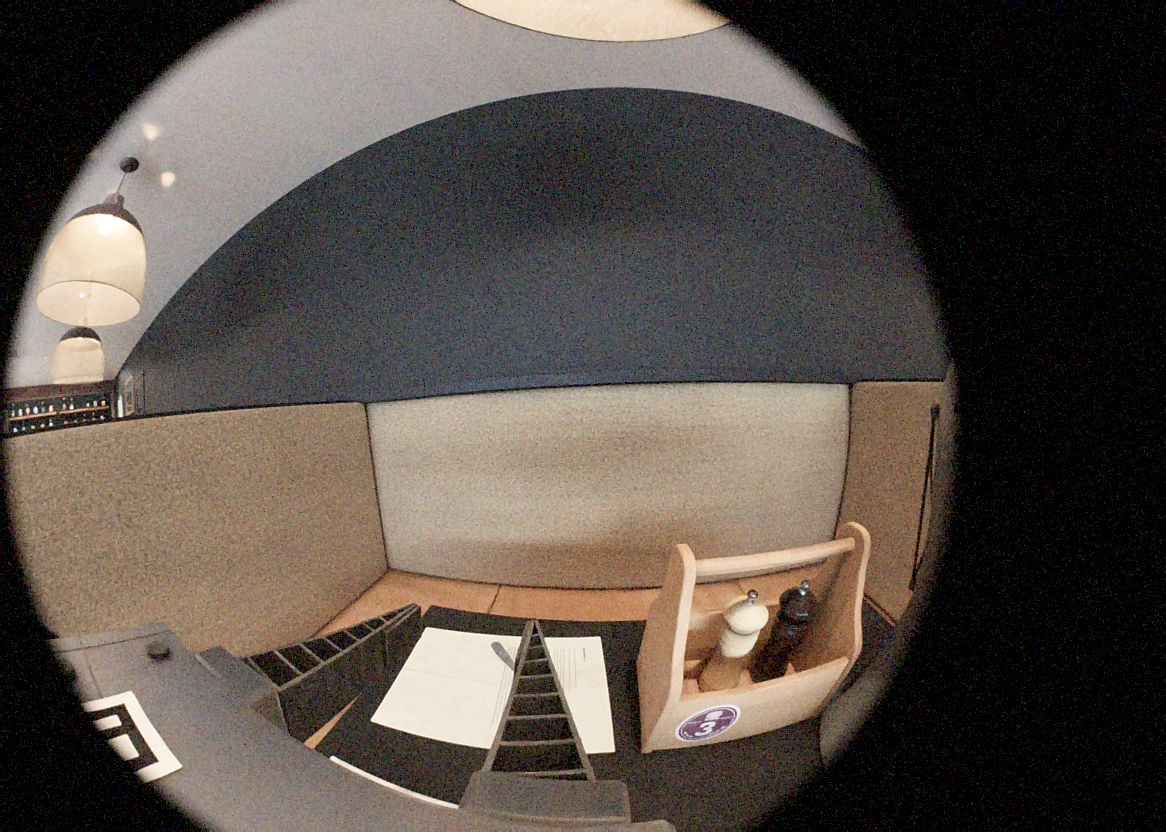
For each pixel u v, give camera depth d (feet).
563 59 2.018
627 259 2.905
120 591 0.840
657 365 2.980
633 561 2.954
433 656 1.304
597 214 2.913
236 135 2.321
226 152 2.559
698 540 2.702
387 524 3.829
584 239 3.014
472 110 3.076
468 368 3.626
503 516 3.332
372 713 0.914
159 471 1.290
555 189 3.001
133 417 1.194
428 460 3.512
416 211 3.562
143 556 1.071
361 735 0.789
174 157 1.973
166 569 1.217
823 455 2.084
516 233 3.234
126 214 1.598
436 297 3.634
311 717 0.185
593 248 3.001
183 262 5.029
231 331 5.098
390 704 0.976
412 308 3.748
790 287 2.249
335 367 4.230
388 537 3.859
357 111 2.795
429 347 3.742
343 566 3.035
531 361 3.397
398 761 0.689
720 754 0.470
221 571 1.651
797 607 0.601
